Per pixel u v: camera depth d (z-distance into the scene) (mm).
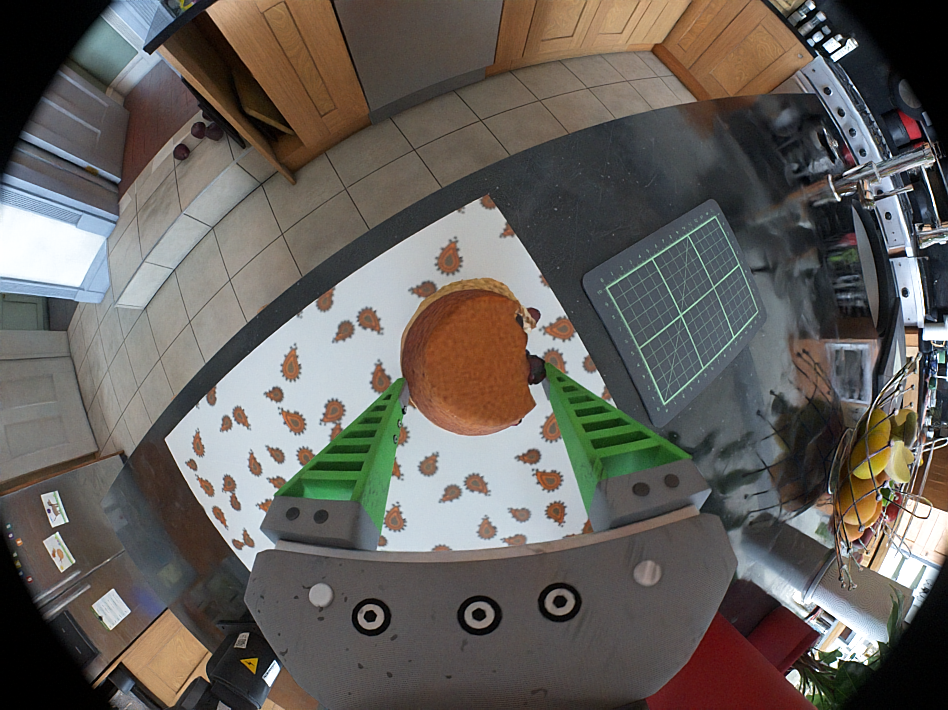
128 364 971
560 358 193
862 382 239
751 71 660
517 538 195
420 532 191
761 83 662
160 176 748
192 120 746
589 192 193
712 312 201
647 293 196
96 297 868
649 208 197
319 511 66
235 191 932
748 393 210
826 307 221
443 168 1071
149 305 978
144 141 711
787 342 213
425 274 185
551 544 60
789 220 211
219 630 181
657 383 199
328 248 1052
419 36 639
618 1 632
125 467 169
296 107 671
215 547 181
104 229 666
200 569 179
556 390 112
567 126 1098
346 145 1037
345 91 731
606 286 194
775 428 215
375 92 814
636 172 196
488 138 1078
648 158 196
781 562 233
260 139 745
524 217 191
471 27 675
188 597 177
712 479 210
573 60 1087
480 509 193
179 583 176
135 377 979
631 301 195
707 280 200
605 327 197
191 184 773
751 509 217
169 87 694
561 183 192
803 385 218
